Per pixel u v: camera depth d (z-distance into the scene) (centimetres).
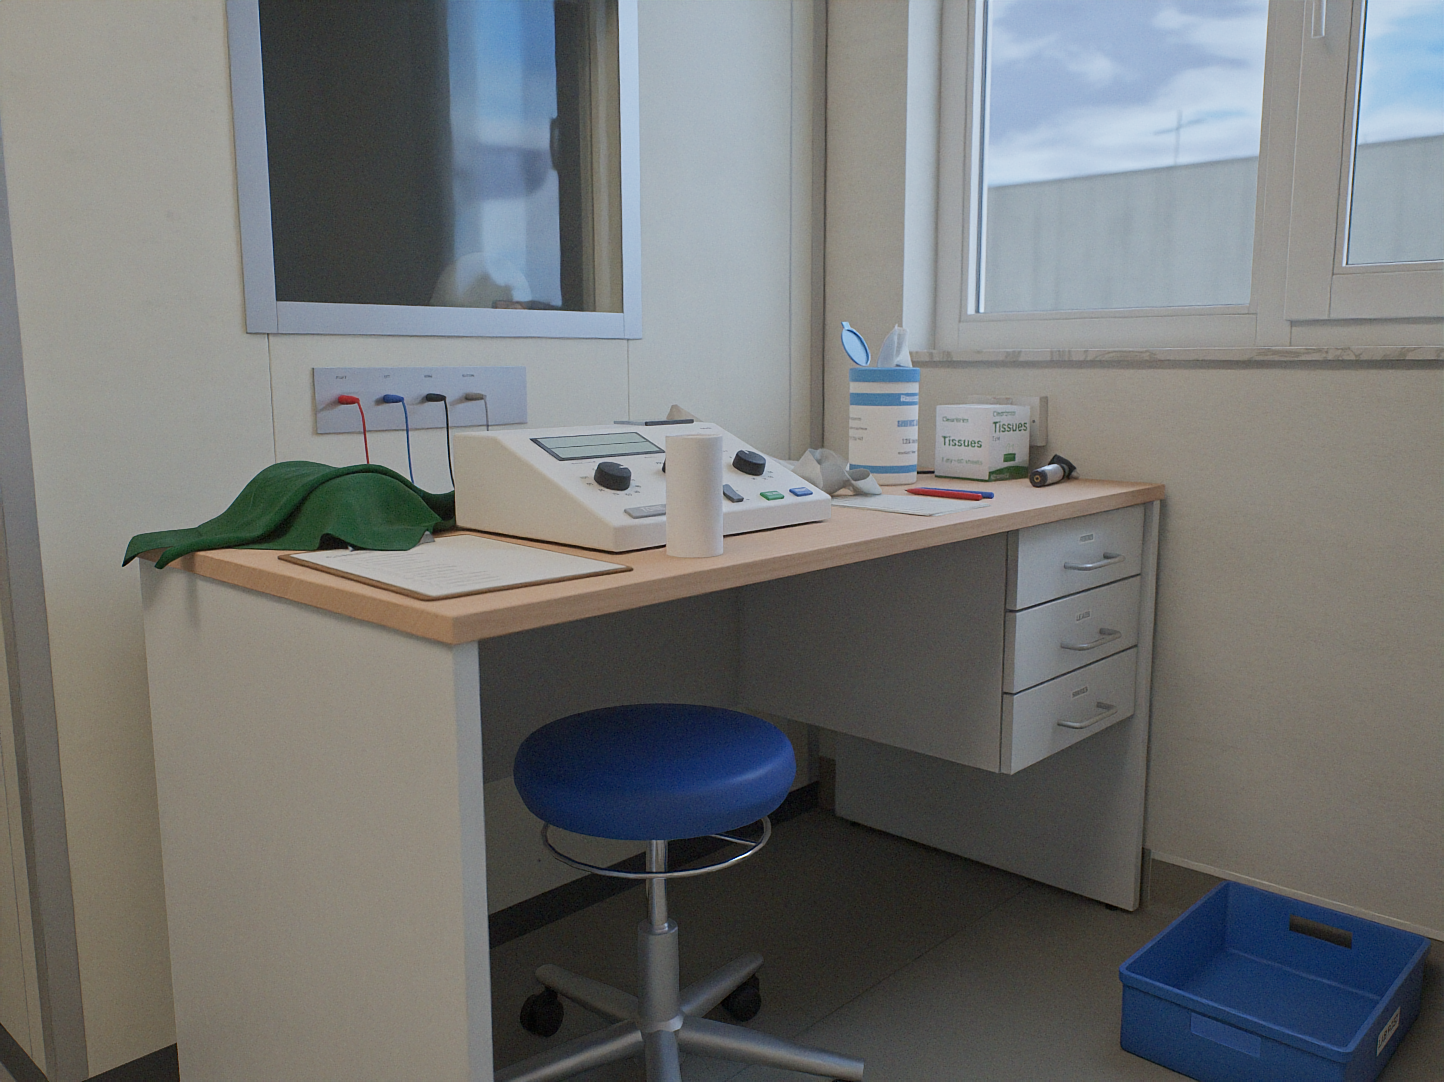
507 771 171.3
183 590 132.9
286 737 119.6
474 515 141.4
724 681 203.6
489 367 183.0
